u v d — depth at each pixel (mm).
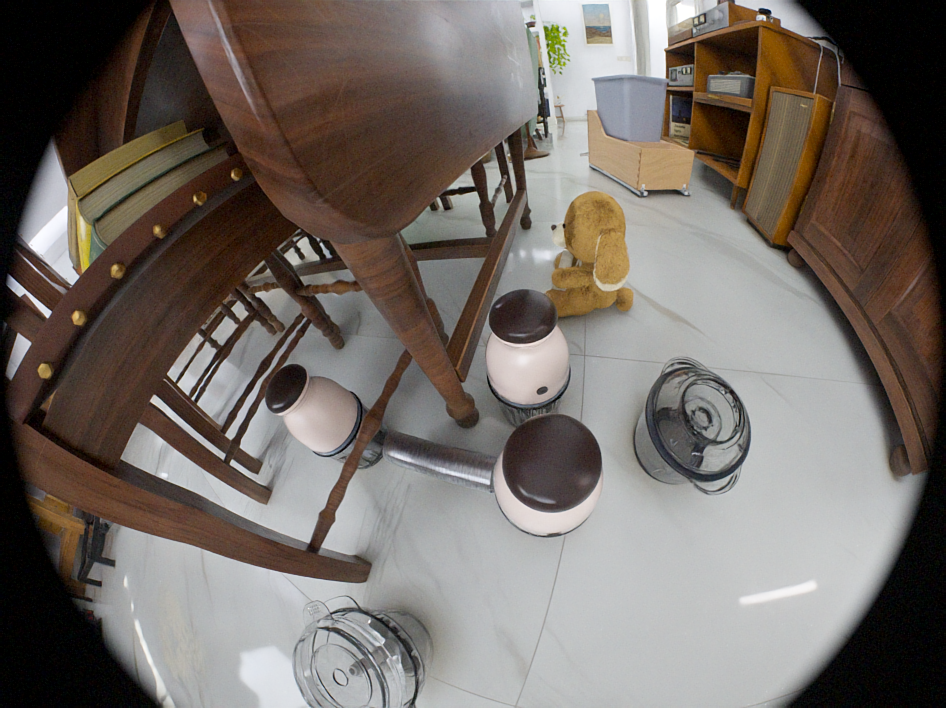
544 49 2084
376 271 181
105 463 54
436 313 437
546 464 162
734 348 388
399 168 99
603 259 384
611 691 135
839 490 141
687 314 473
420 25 79
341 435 338
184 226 110
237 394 673
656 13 1298
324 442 322
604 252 380
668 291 527
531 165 1420
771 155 391
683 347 429
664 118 1109
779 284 438
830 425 209
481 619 246
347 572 266
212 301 133
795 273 440
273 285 585
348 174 74
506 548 307
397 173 99
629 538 271
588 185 1033
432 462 313
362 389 555
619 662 162
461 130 149
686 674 112
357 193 80
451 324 619
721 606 156
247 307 706
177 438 250
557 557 283
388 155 91
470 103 156
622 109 751
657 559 239
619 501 308
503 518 336
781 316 385
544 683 167
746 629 114
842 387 225
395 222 104
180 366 1039
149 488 81
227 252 137
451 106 131
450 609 262
